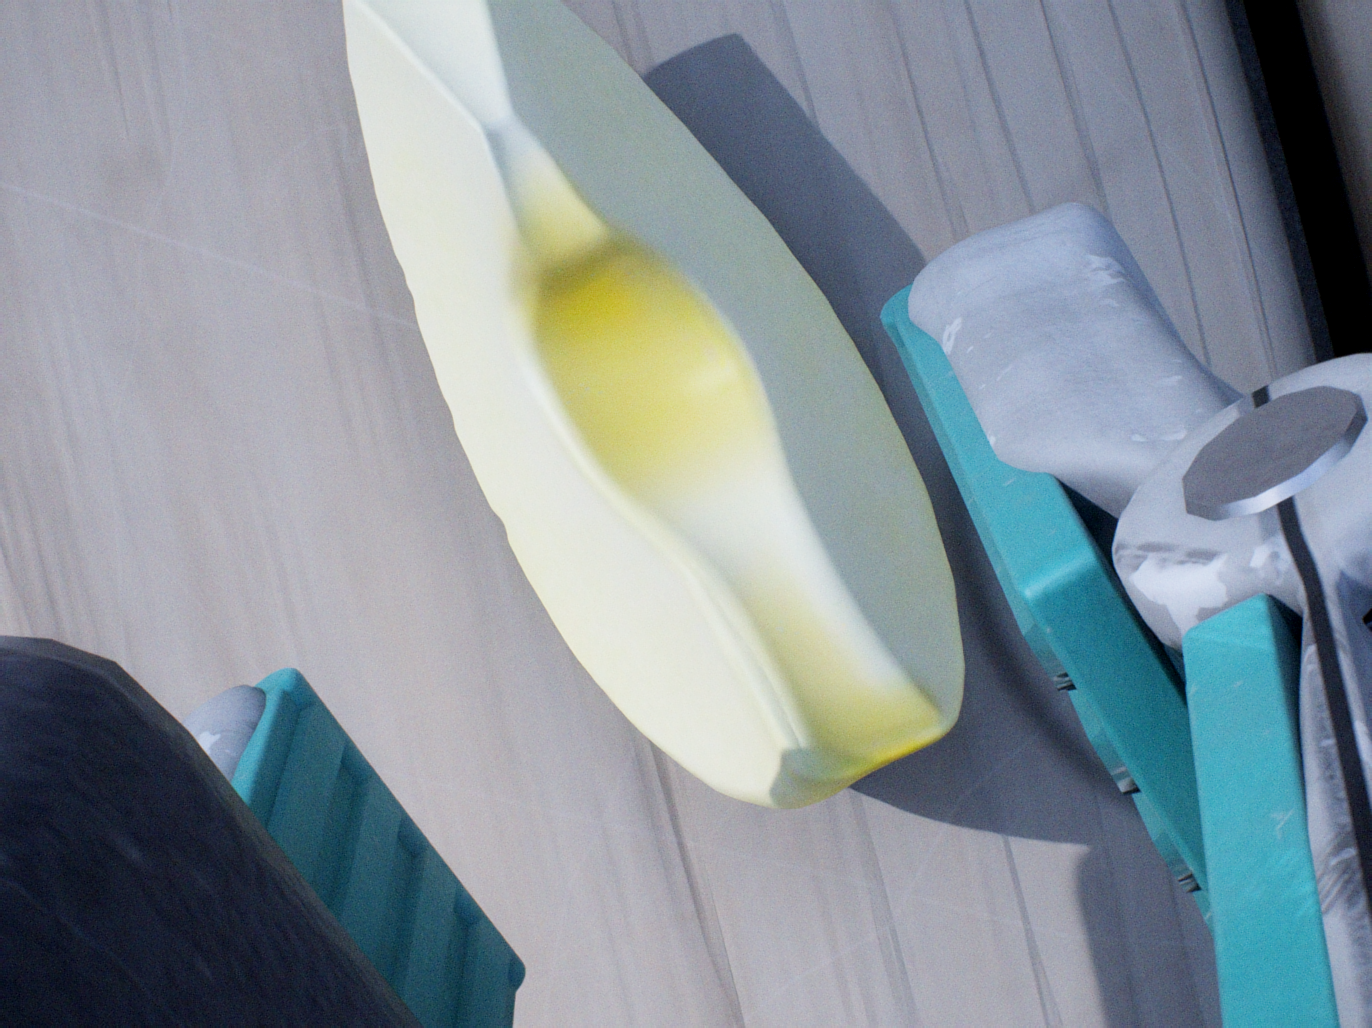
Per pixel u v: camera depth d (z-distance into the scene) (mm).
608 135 189
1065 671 105
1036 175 205
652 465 187
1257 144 206
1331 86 209
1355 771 79
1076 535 104
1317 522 91
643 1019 208
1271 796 80
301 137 209
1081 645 104
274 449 209
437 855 153
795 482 183
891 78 206
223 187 209
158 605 210
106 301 210
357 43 190
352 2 188
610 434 188
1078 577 103
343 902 137
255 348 209
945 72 205
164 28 209
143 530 210
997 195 205
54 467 211
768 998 208
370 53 189
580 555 193
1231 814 81
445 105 181
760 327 192
